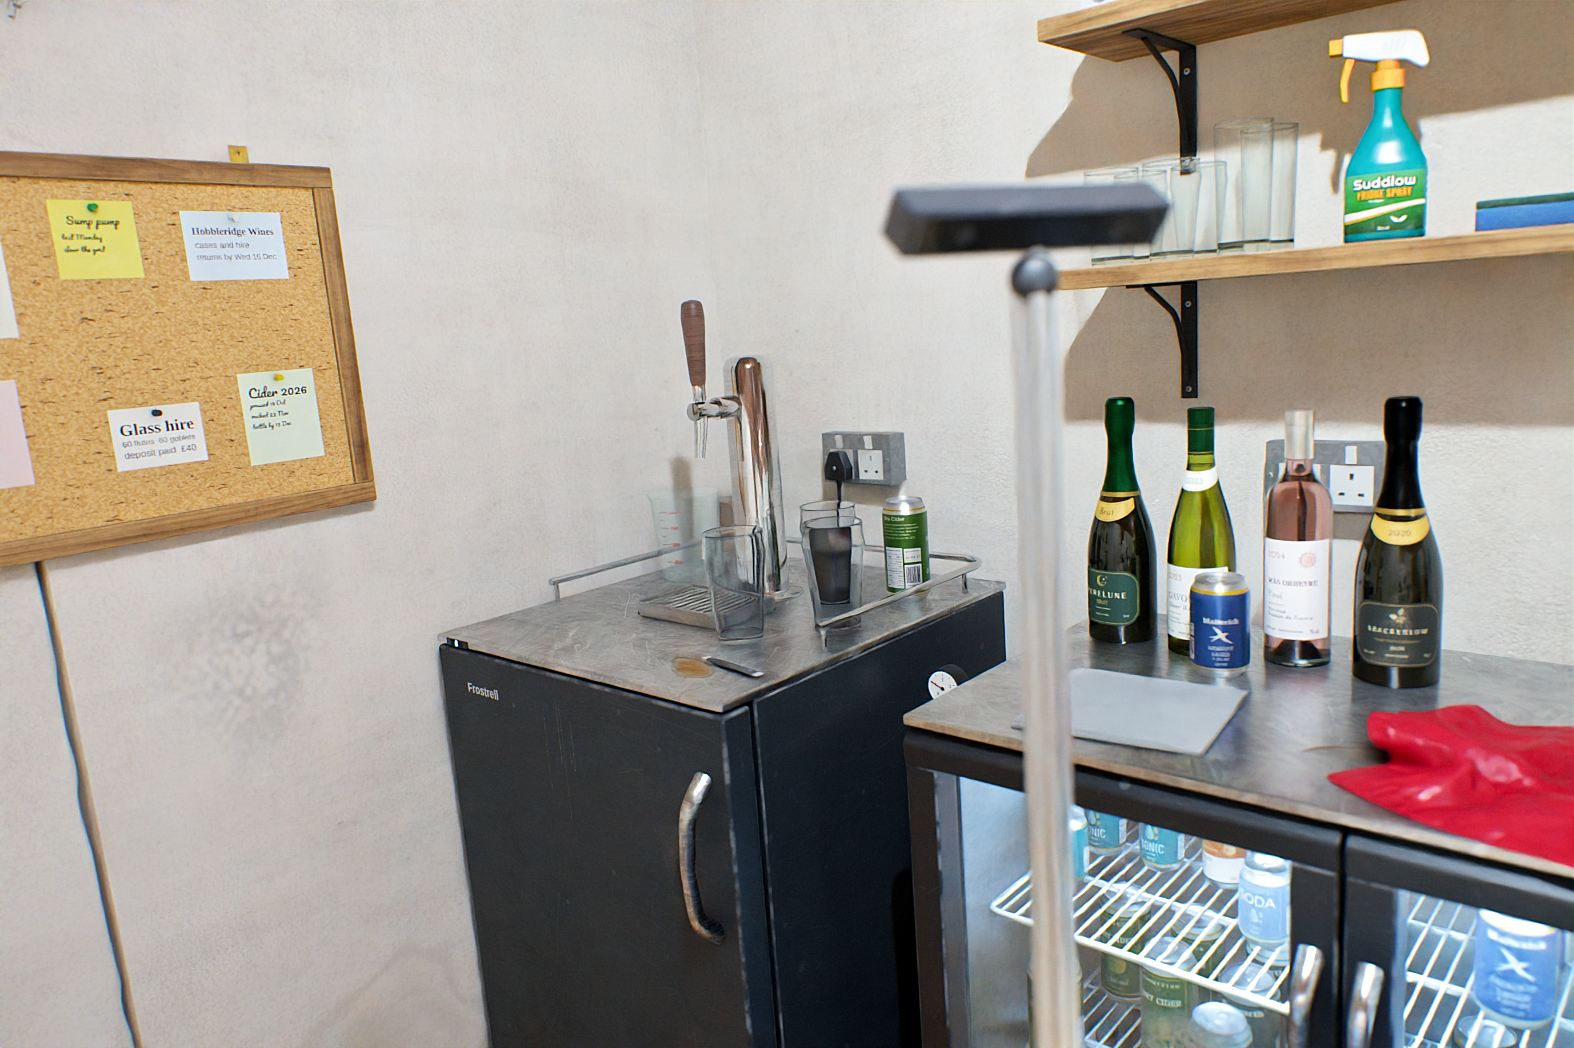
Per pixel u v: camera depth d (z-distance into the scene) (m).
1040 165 1.632
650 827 1.402
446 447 1.708
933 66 1.718
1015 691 1.301
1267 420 1.487
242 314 1.453
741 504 1.702
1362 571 1.232
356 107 1.566
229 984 1.517
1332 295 1.406
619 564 1.889
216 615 1.471
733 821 1.300
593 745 1.450
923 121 1.747
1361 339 1.393
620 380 1.954
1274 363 1.467
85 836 1.384
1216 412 1.529
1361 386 1.403
